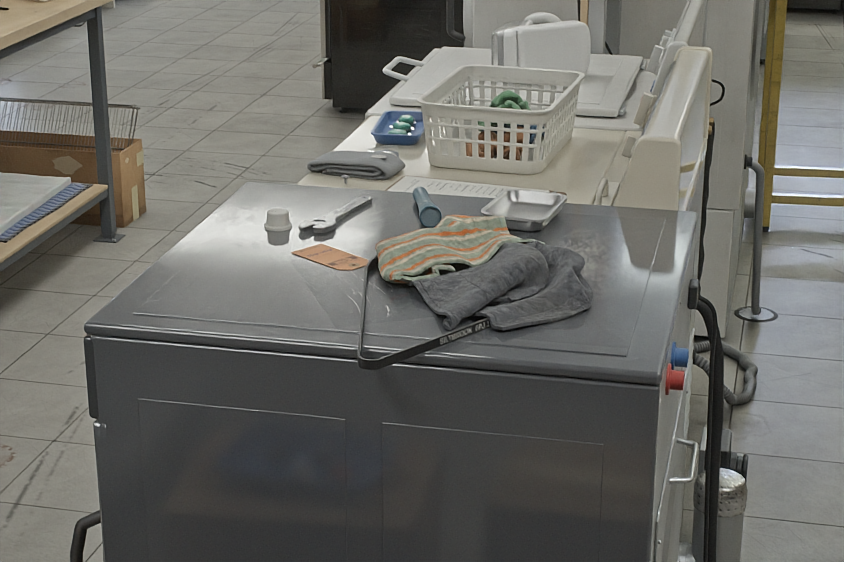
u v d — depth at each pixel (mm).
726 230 4563
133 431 2214
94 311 4933
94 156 5626
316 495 2181
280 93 7571
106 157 5461
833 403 4301
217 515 2228
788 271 5271
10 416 4224
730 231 4561
